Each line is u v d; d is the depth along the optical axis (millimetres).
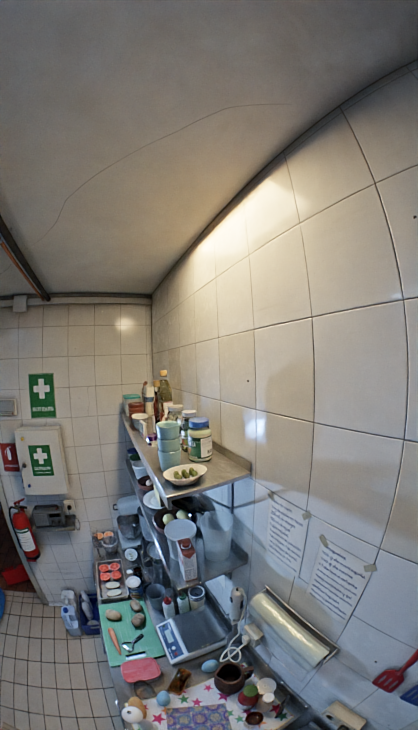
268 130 381
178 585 542
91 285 1390
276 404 550
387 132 195
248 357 653
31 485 1180
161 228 845
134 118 335
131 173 519
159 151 452
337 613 293
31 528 1176
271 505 554
